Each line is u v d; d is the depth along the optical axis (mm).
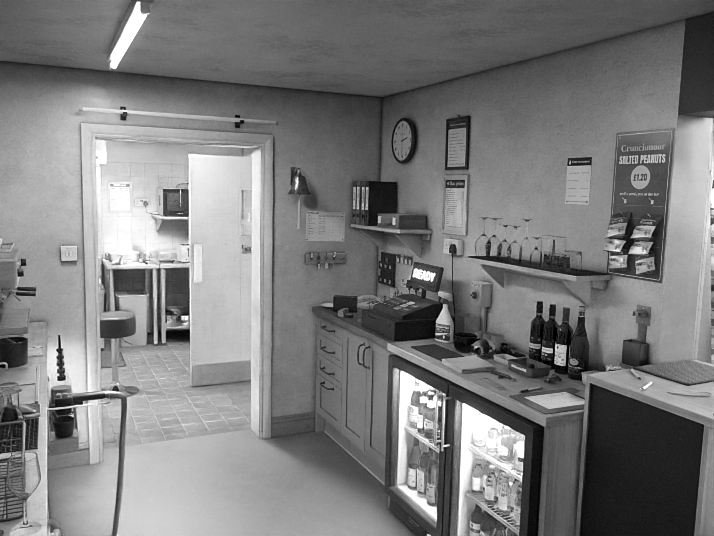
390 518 3462
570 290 2835
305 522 3399
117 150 7299
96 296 3941
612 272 2774
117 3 2405
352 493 3738
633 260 2672
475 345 3161
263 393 4484
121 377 5893
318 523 3392
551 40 2813
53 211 3797
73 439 2541
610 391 2306
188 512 3473
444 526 2974
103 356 6573
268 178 4311
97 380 4004
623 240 2671
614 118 2743
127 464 4053
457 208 3804
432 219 4065
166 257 7019
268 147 4286
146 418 4865
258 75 3858
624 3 2252
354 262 4679
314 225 4511
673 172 2495
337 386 4285
